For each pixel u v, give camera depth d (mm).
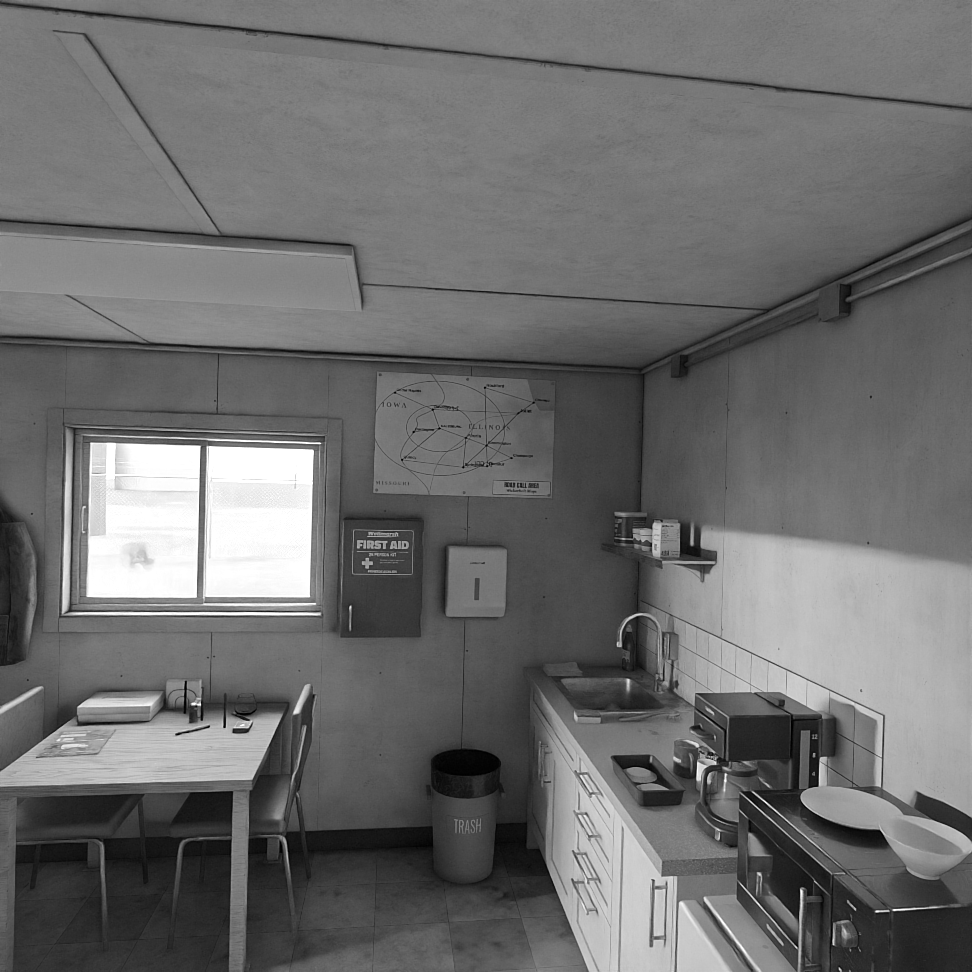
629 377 3593
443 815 3171
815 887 1324
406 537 3287
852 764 1912
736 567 2589
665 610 3244
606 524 3583
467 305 2425
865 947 1183
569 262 1933
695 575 2867
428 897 3045
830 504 2045
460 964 2624
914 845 1326
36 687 2968
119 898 2977
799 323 2225
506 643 3519
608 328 2717
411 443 3443
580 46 985
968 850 1242
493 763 3380
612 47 985
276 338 3078
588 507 3570
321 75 1072
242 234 1779
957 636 1576
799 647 2180
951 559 1598
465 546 3441
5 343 3197
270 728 3001
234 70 1065
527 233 1720
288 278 2039
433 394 3456
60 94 1145
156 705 3132
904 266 1770
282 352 3332
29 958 2592
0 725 2667
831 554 2034
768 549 2374
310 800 3396
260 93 1127
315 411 3384
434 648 3470
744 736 1753
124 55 1034
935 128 1178
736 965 1420
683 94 1085
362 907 2960
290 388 3368
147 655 3290
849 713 1929
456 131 1232
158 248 1801
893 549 1784
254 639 3355
